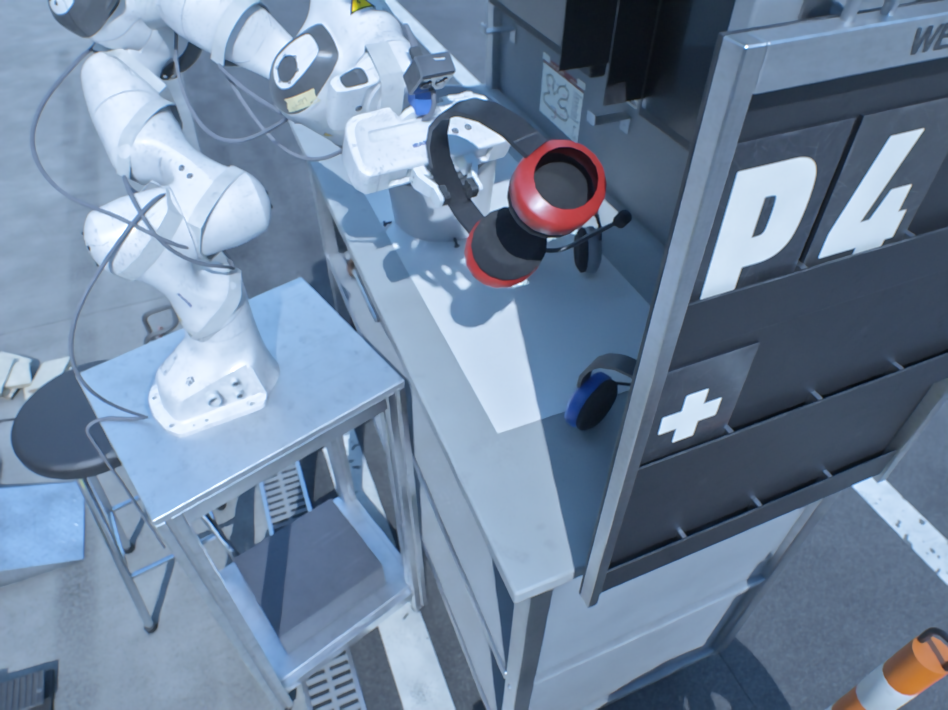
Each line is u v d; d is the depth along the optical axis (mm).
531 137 596
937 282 670
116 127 922
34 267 2953
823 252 539
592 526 924
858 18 387
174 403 1069
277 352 1228
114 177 3519
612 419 1063
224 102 4192
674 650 1516
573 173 647
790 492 916
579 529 920
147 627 1778
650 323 518
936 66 454
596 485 973
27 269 2943
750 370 637
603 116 1392
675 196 1327
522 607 956
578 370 1139
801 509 1177
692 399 619
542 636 1033
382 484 2146
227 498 1054
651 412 574
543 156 636
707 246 476
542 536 912
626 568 817
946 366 793
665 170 1334
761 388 671
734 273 510
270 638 1641
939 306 710
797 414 713
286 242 3107
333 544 1716
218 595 1194
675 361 573
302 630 1593
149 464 1045
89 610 1840
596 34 1299
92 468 1339
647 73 1185
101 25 903
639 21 1120
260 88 4350
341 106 722
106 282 2881
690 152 419
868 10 398
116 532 1748
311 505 2087
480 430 1045
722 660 1757
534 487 969
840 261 543
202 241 922
